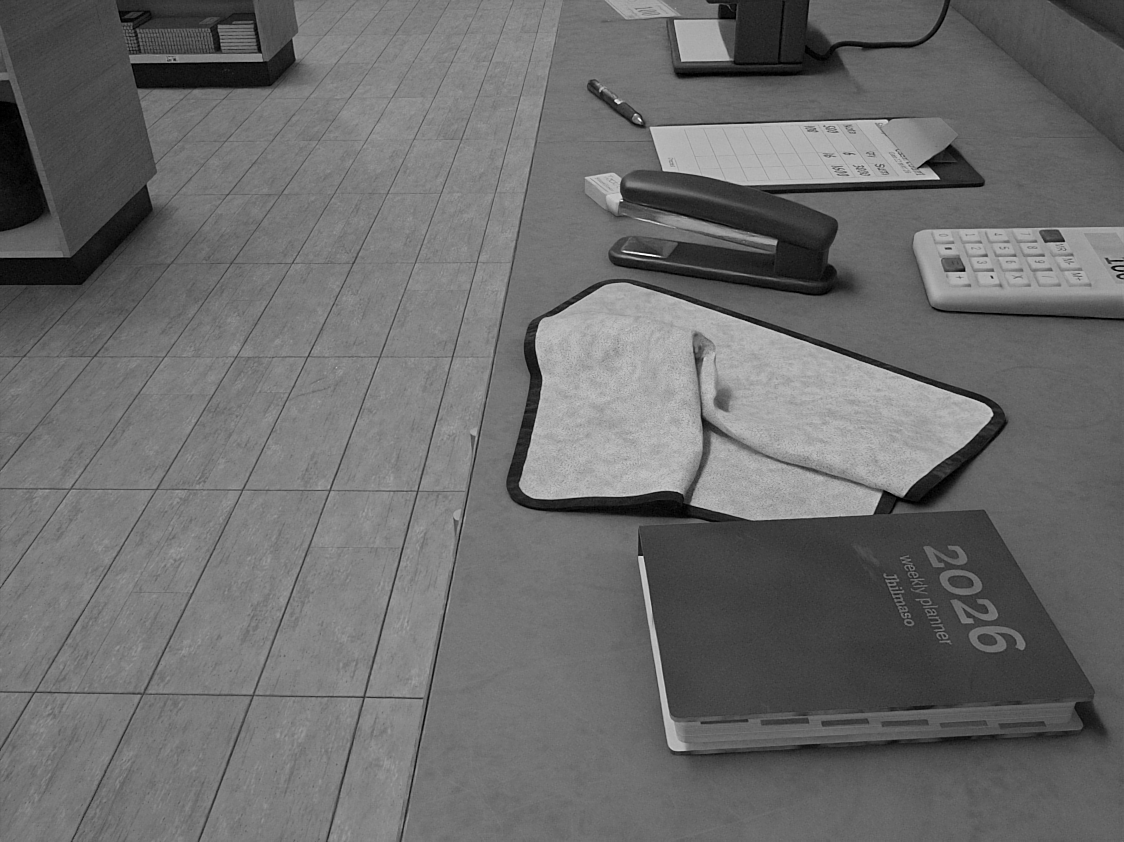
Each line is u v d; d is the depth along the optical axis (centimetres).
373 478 204.9
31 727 155.2
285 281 279.2
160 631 171.2
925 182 81.6
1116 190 80.2
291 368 241.0
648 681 40.2
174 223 314.0
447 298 268.7
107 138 289.8
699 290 67.7
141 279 282.2
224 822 140.9
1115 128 88.4
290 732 153.3
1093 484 49.8
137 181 308.0
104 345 252.0
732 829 34.8
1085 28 94.1
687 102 101.2
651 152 89.7
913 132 88.3
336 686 160.5
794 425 52.6
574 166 87.2
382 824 140.1
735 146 89.2
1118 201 78.4
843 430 51.9
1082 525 47.4
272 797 144.0
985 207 78.0
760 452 52.3
